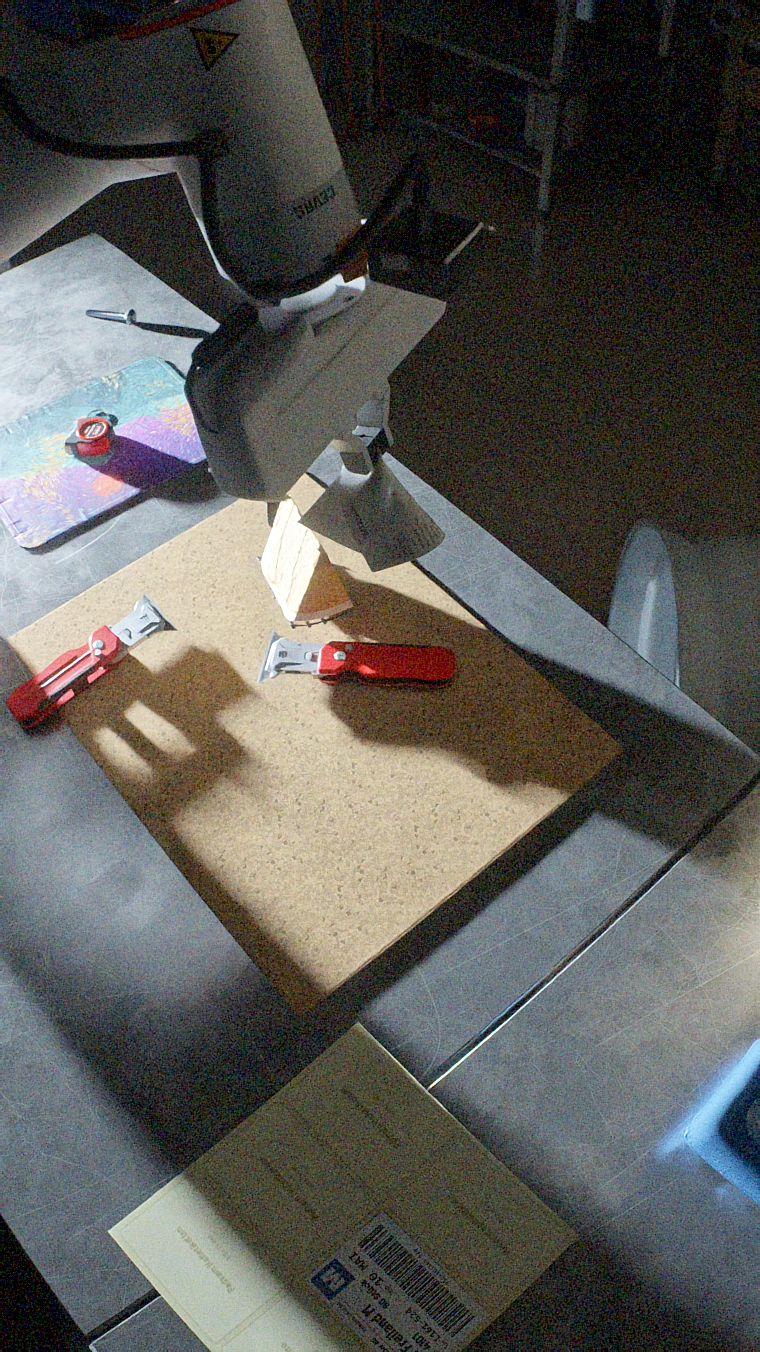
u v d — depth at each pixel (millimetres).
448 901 757
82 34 3829
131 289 1266
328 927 741
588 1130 648
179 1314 567
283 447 492
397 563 619
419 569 961
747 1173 578
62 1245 593
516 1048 686
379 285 533
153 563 963
